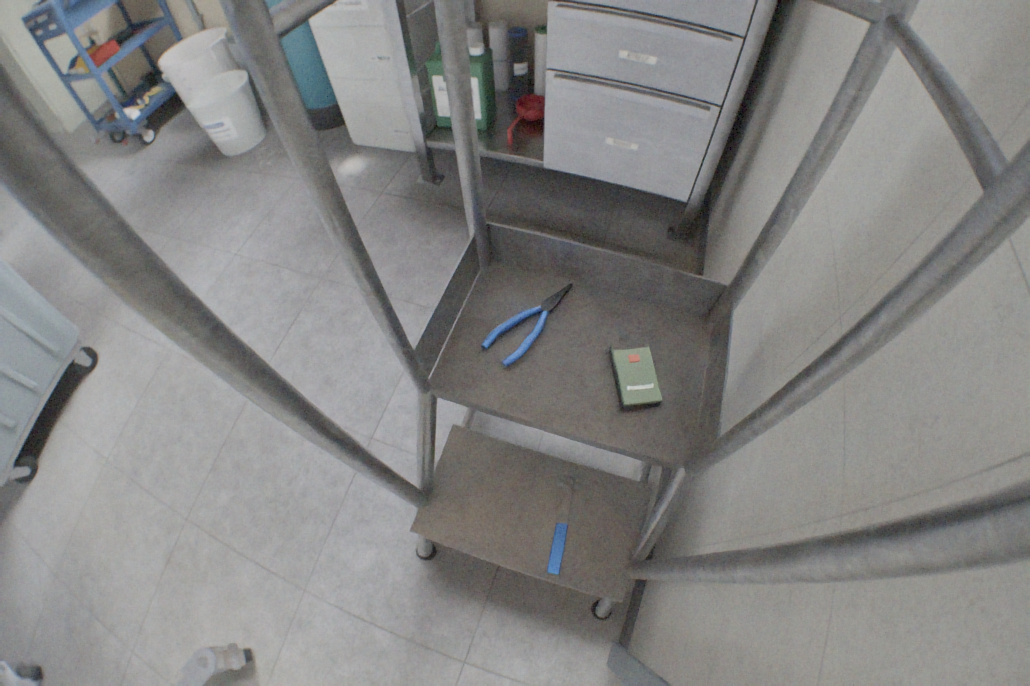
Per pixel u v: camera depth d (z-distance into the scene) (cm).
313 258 132.5
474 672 79.0
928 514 14.2
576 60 92.6
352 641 81.3
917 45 20.1
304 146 25.7
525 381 63.7
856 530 19.0
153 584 83.3
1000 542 9.8
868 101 37.7
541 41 126.1
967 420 19.1
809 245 49.6
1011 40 16.1
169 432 103.5
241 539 90.9
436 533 73.4
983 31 18.7
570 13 80.7
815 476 35.3
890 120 33.0
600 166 117.9
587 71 94.3
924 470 21.8
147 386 110.3
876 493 26.0
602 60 90.6
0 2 114.5
